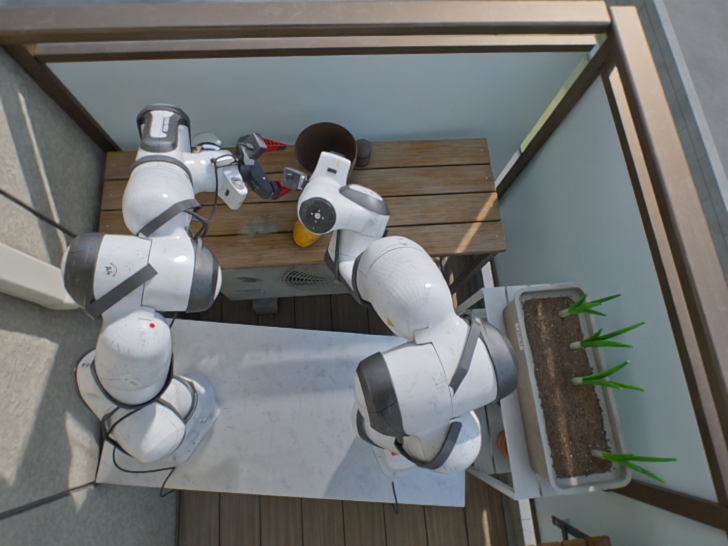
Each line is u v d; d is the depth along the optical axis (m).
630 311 0.964
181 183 0.712
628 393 0.987
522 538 1.575
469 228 1.201
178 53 0.922
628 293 0.968
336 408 1.169
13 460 0.826
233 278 1.437
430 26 0.885
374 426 0.530
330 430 1.152
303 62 0.992
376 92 1.114
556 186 1.249
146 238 0.645
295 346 1.209
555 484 0.861
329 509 1.637
